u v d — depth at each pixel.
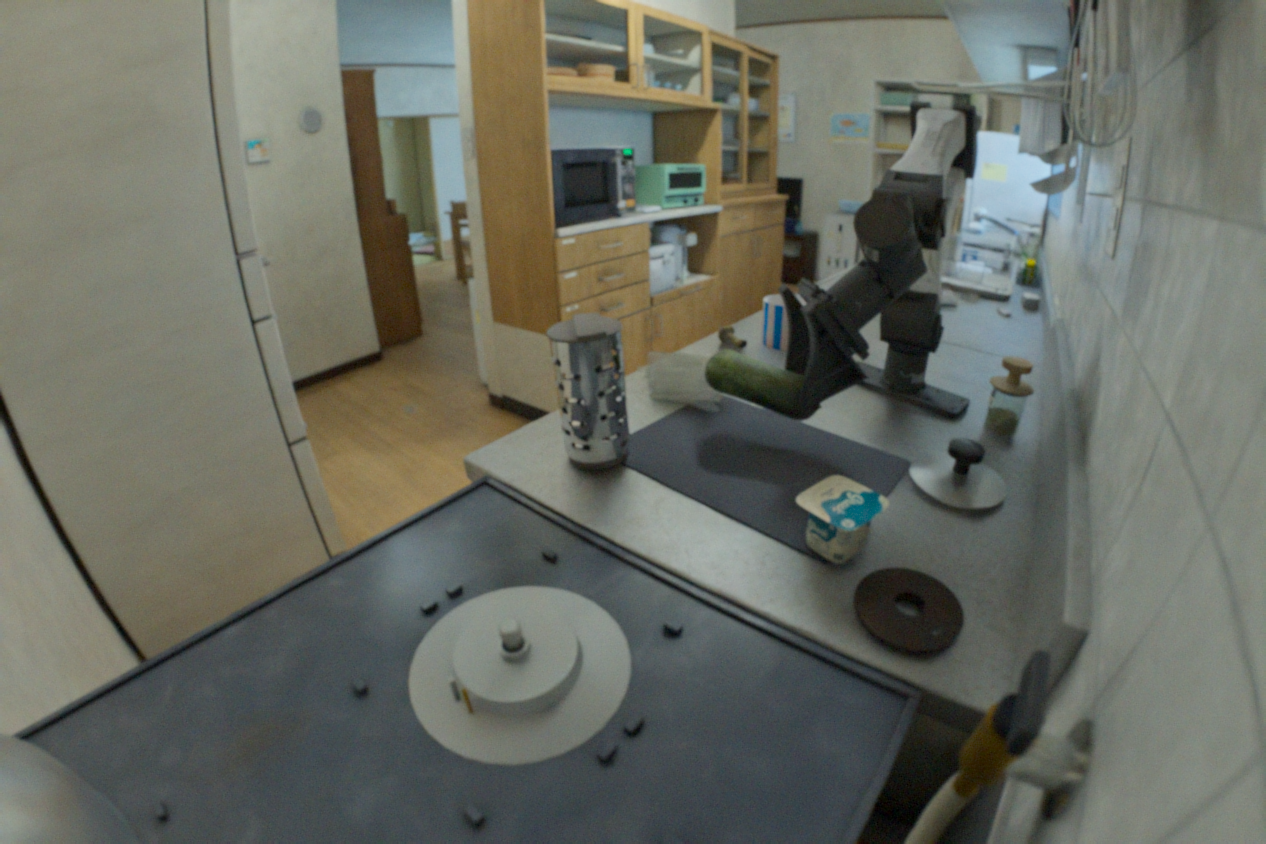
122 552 1.044
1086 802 0.138
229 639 0.355
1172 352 0.216
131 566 1.068
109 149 0.820
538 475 0.577
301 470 1.444
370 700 0.321
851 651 0.352
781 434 0.639
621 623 0.393
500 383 2.630
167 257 1.009
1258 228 0.121
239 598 1.345
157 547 1.124
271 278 2.699
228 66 0.970
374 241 3.351
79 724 0.249
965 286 1.301
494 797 0.265
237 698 0.306
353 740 0.291
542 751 0.293
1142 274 0.303
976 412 0.680
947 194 0.646
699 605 0.407
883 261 0.481
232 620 0.370
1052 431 0.520
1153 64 0.272
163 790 0.228
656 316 2.680
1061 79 0.747
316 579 0.427
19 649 0.475
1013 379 0.588
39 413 0.828
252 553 1.360
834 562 0.429
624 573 0.443
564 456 0.611
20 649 0.478
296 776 0.261
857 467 0.566
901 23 3.722
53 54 0.631
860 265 0.543
